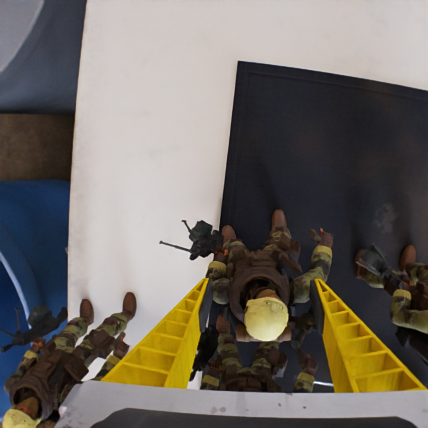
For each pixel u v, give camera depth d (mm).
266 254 186
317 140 282
